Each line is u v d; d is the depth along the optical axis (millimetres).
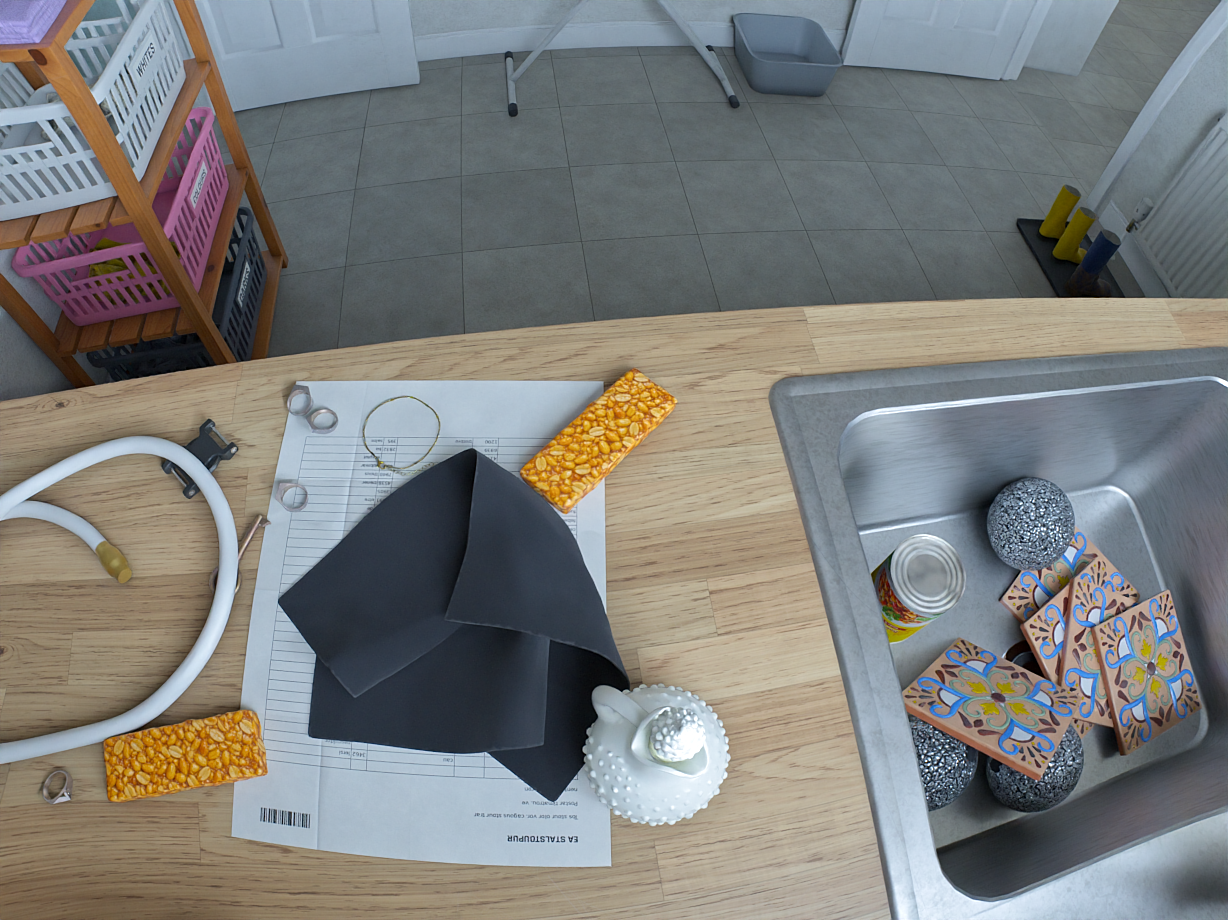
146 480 481
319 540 471
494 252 1806
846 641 457
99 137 824
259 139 2020
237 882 354
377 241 1808
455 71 2218
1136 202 1922
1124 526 764
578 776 410
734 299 1777
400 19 1934
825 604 472
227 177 1430
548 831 392
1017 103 2435
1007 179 2153
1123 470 762
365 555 466
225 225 1354
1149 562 741
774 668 450
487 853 382
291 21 1849
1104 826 455
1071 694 592
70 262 1045
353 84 2110
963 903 371
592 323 575
